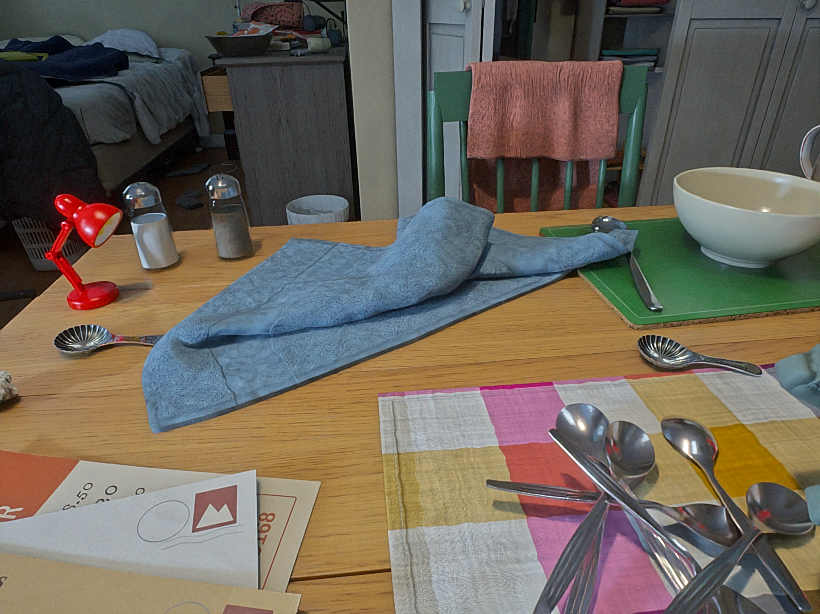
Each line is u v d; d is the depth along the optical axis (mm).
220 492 271
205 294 478
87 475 290
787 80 1873
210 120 4157
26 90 1960
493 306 446
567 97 869
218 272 518
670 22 2034
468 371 370
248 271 509
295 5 2474
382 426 321
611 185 2479
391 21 1622
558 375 364
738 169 545
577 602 218
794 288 455
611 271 490
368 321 424
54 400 350
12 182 1882
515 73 836
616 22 2258
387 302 418
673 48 1769
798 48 1818
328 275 498
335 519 264
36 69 2420
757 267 491
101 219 419
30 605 219
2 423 331
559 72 849
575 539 225
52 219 1998
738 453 295
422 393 348
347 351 387
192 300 469
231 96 2005
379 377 366
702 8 1713
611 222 575
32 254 2267
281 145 2118
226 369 370
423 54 1727
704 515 256
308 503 272
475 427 319
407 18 1604
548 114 886
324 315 409
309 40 2045
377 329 413
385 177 1874
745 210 436
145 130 2875
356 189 3182
